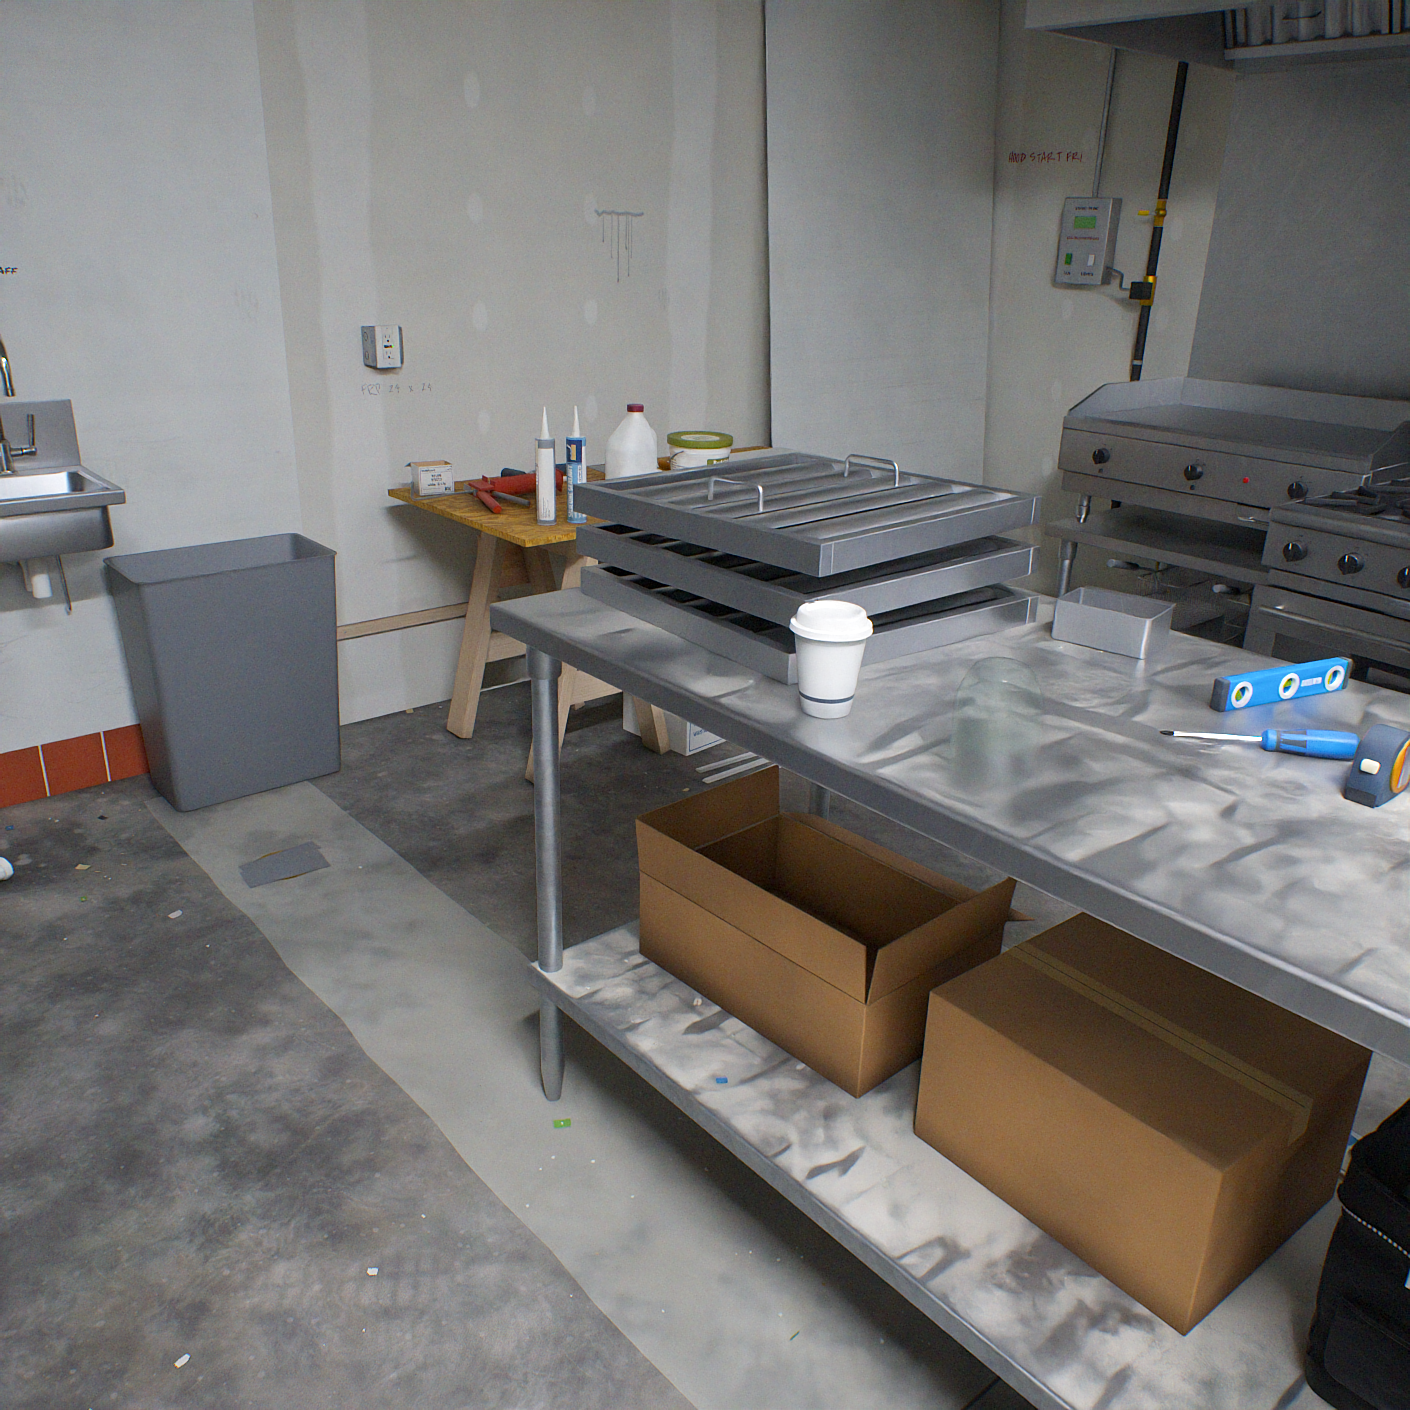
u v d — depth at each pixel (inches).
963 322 190.38
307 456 133.58
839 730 55.16
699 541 64.08
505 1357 65.30
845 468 75.69
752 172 161.86
